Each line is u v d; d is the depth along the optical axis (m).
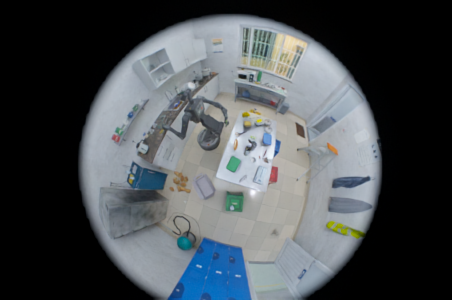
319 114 1.503
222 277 0.562
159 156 1.235
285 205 1.670
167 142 1.334
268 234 1.515
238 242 1.490
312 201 1.398
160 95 1.069
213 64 1.432
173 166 1.719
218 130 1.362
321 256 0.470
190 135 2.101
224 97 2.479
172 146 1.508
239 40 0.674
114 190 0.592
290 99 1.843
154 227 1.343
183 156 1.968
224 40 0.697
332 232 0.568
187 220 1.587
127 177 0.929
